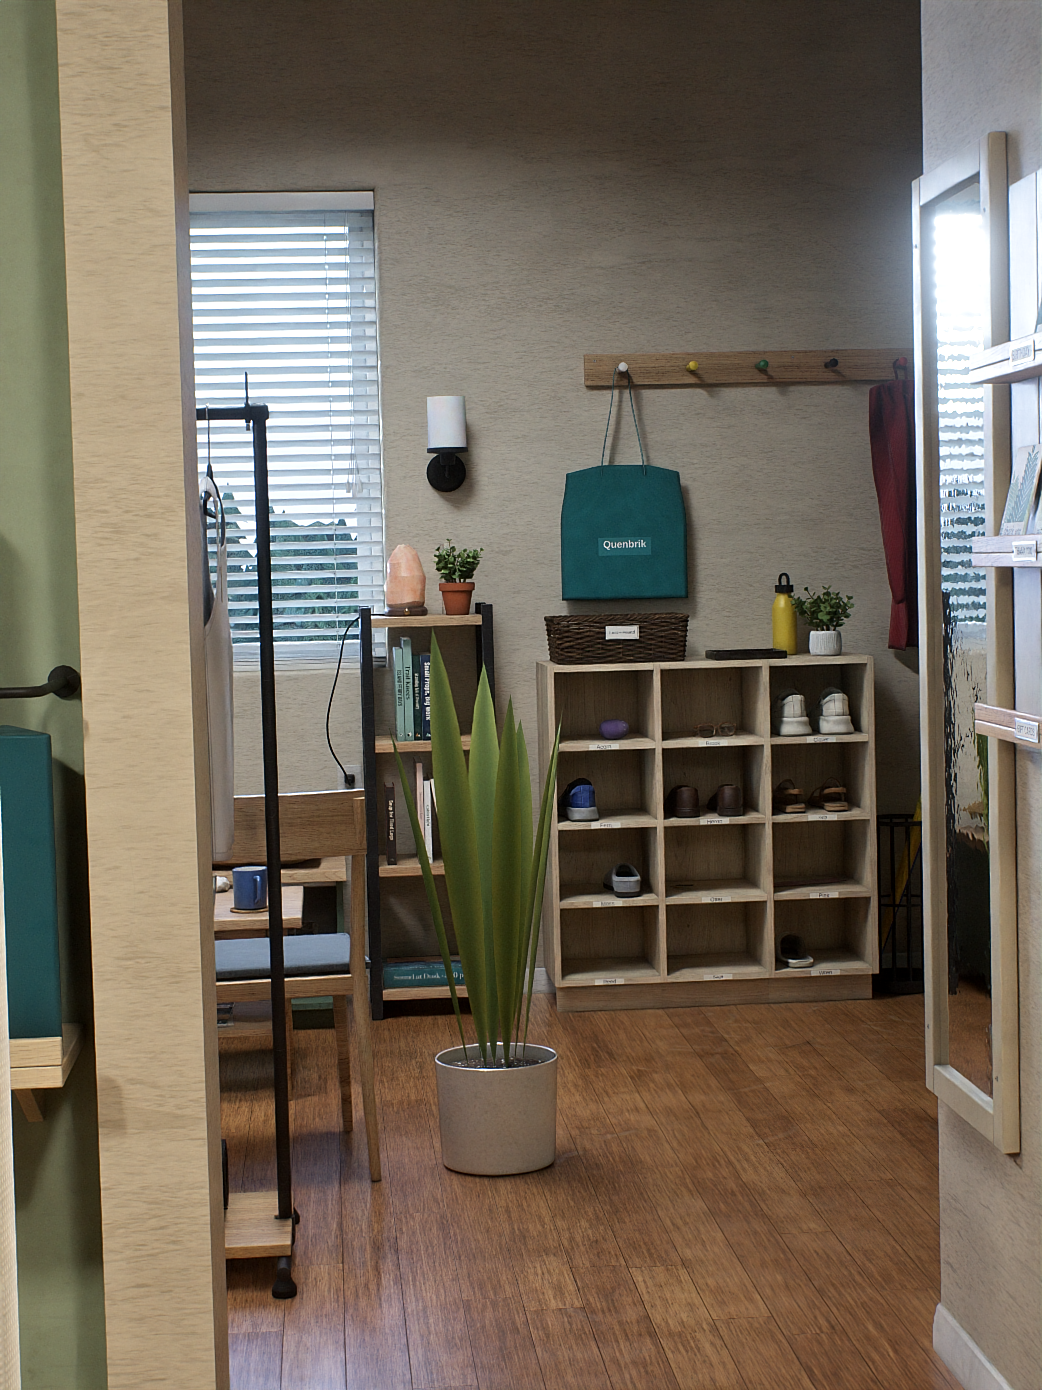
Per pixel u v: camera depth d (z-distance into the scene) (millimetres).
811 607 6412
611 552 6438
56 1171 2270
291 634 6523
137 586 2096
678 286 6478
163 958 2117
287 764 6460
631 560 6448
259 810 4494
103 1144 2122
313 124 6365
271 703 4044
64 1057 2099
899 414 6454
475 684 6492
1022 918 3067
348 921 6500
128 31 2067
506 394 6453
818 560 6557
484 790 4788
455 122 6398
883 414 6457
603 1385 3432
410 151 6392
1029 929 3038
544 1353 3577
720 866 6558
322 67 6358
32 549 2233
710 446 6511
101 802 2104
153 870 2112
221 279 6417
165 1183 2129
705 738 6261
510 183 6421
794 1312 3739
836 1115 5038
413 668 6225
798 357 6499
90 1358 2283
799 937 6408
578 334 6461
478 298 6431
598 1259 4049
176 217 2103
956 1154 3434
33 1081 2061
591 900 6215
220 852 3865
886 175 6510
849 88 6487
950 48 3281
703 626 6539
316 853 4529
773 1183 4508
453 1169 4655
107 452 2087
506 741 4534
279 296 6450
